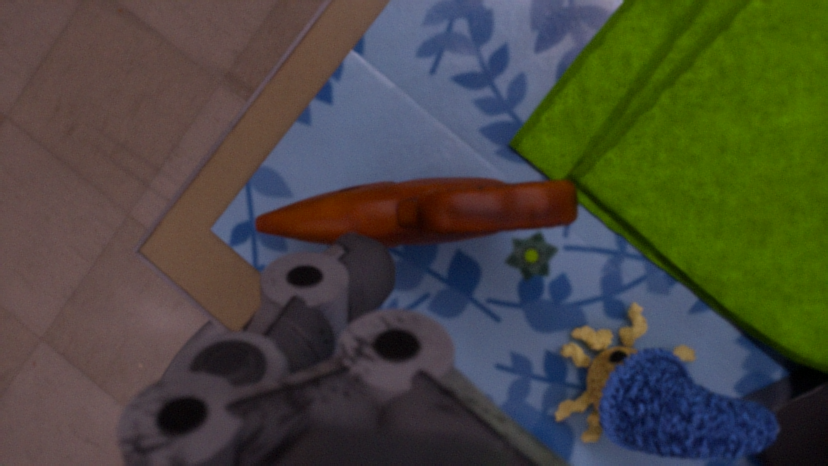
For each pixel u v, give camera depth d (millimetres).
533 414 300
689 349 284
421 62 297
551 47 291
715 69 276
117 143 1284
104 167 1289
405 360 131
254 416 119
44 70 1292
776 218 277
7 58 1299
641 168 282
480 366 302
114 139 1284
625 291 293
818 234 276
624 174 282
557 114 288
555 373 298
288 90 306
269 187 308
